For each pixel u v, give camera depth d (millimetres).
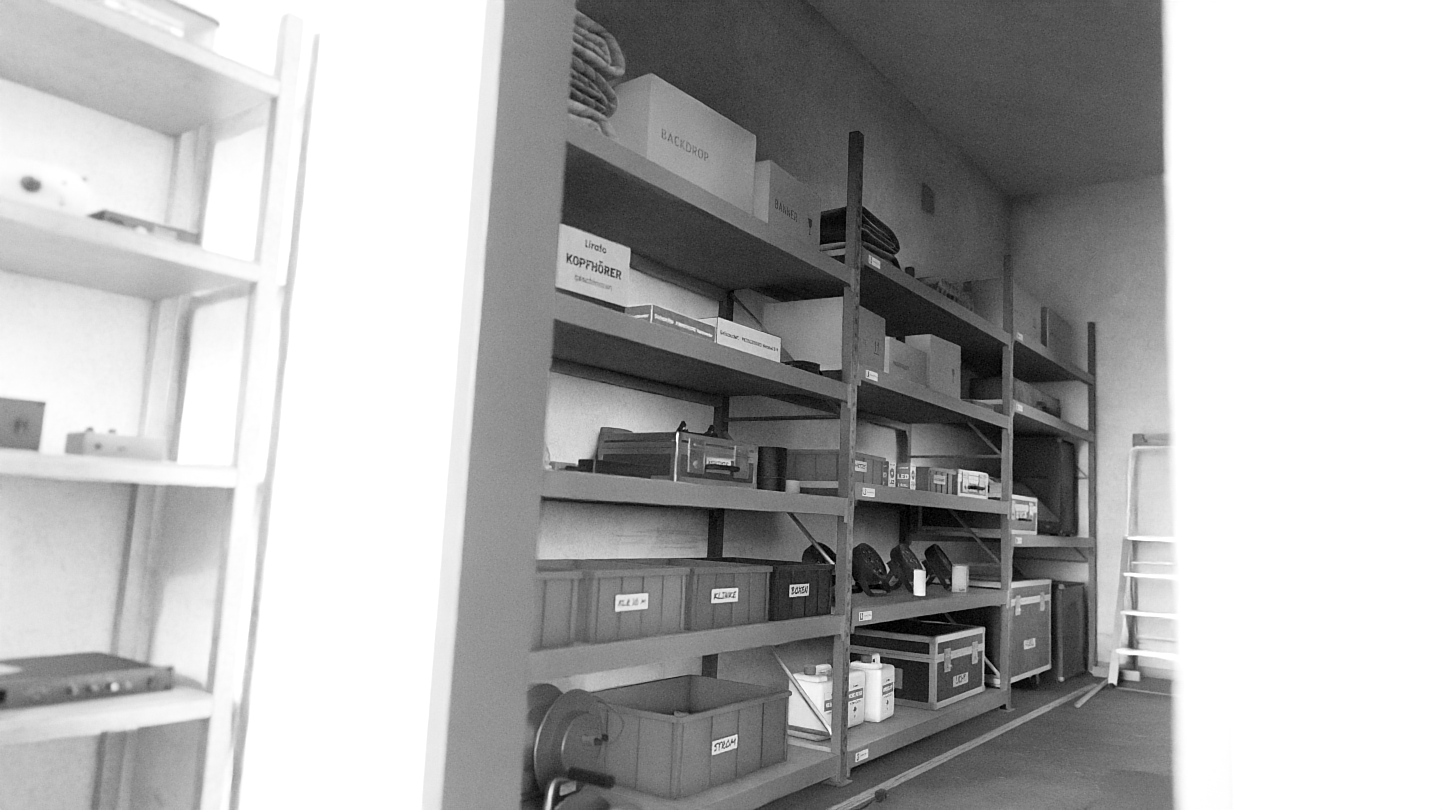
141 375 1959
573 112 2360
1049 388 6547
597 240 2499
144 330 1967
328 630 1607
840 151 4644
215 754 1645
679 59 3560
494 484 1495
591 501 3004
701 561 3051
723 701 3208
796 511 2979
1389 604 702
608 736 2528
